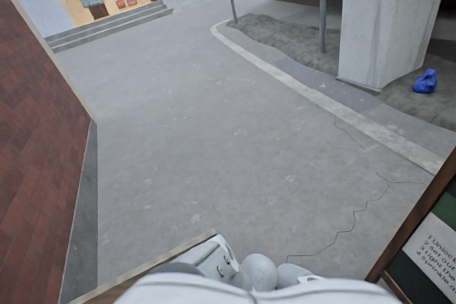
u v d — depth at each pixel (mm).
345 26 1996
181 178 1785
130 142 2305
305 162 1629
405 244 803
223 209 1494
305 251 1189
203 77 3031
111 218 1646
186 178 1774
